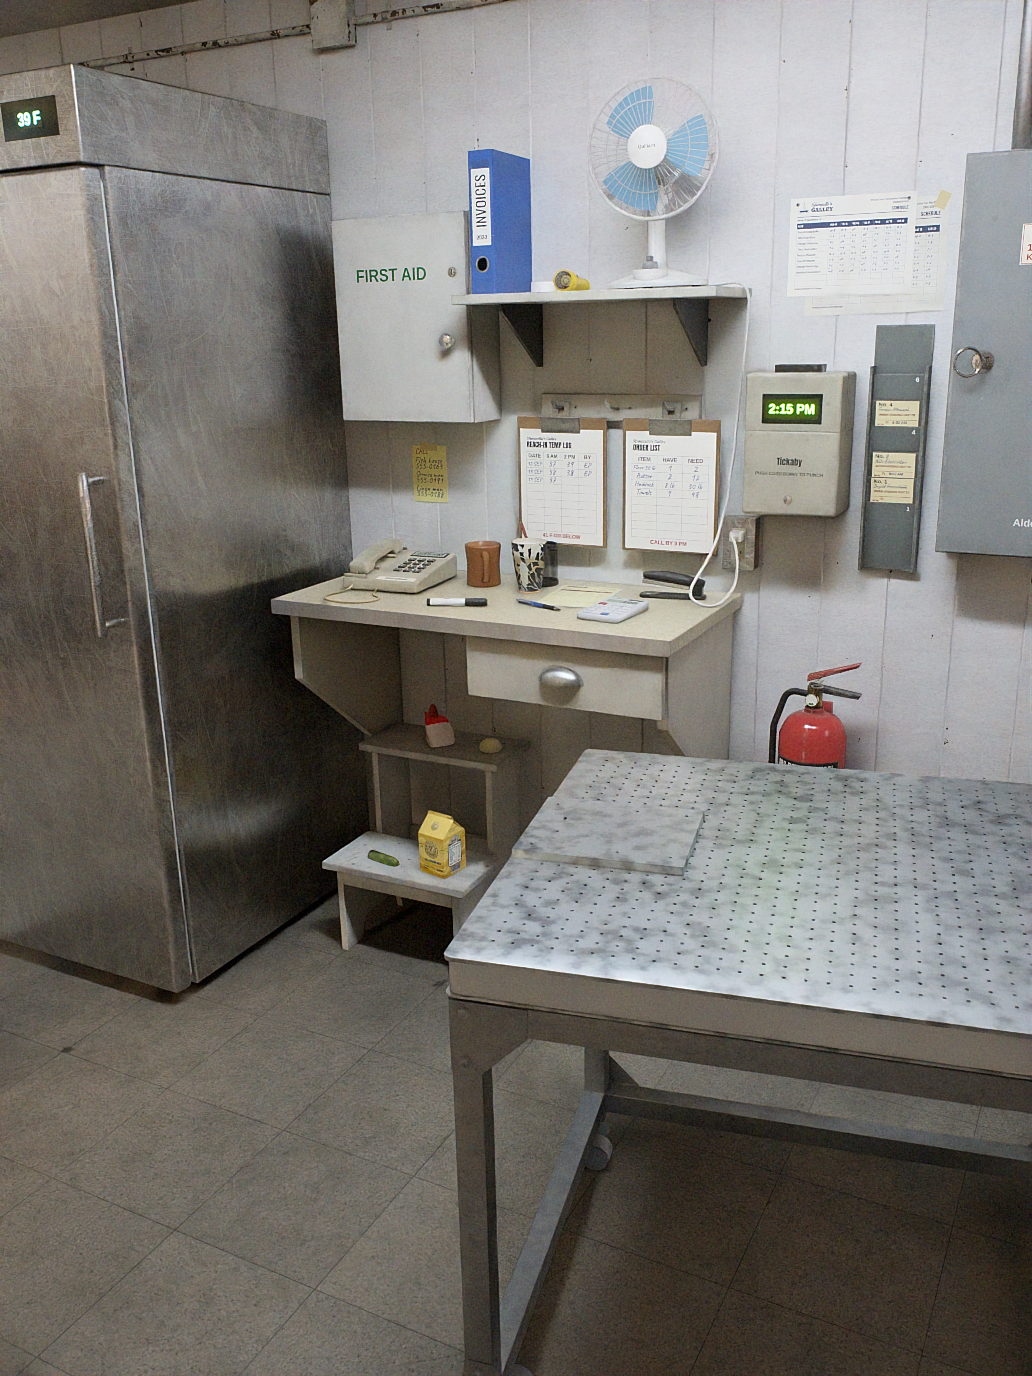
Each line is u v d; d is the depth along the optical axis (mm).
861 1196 2147
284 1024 2720
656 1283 1962
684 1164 2239
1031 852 1675
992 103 2229
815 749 2557
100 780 2697
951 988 1341
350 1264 2017
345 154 2882
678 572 2773
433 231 2663
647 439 2679
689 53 2454
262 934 3028
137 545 2495
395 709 3216
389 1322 1897
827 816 1811
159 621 2577
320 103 2876
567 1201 2005
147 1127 2376
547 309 2749
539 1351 1837
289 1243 2066
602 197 2434
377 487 3097
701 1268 1992
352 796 3317
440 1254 2034
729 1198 2149
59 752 2737
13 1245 2074
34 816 2842
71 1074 2552
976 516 2333
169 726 2643
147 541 2522
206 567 2688
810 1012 1320
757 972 1383
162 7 3008
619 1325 1882
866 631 2607
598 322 2700
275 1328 1890
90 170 2274
